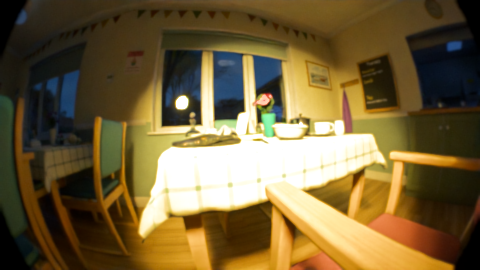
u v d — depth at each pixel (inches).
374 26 52.61
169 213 11.76
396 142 53.27
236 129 35.80
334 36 84.44
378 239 3.00
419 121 32.02
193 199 12.73
